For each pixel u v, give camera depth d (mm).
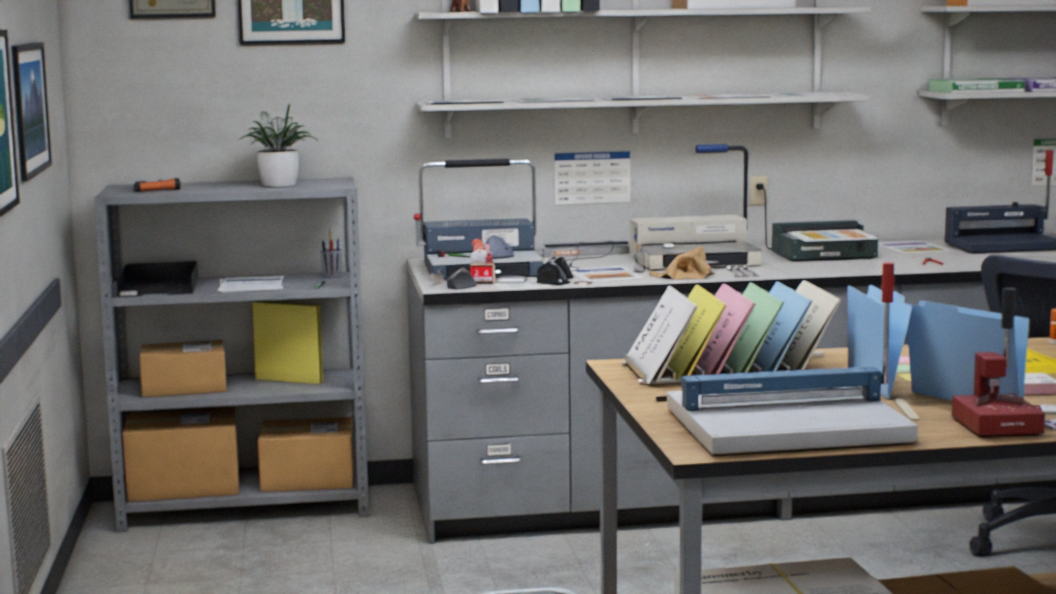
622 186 5968
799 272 5464
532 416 5306
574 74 5862
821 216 6121
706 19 5904
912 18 6032
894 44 6039
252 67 5670
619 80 5894
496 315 5218
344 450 5636
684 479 3237
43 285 4980
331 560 5208
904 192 6157
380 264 5878
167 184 5447
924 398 3696
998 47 6109
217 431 5552
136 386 5675
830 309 3891
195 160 5699
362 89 5748
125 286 5573
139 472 5524
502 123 5853
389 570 5108
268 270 5815
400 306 5920
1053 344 4256
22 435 4483
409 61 5756
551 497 5370
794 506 5609
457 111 5818
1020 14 6098
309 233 5814
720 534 5412
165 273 5728
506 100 5775
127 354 5781
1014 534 5364
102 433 5828
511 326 5236
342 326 5898
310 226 5810
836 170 6096
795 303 3944
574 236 5977
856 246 5717
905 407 3596
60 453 5176
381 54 5735
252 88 5684
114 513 5725
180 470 5551
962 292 5473
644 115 5934
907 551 5215
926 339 3671
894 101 6082
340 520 5617
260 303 5696
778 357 3893
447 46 5752
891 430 3290
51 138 5265
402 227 5865
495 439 5300
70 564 5196
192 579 5047
